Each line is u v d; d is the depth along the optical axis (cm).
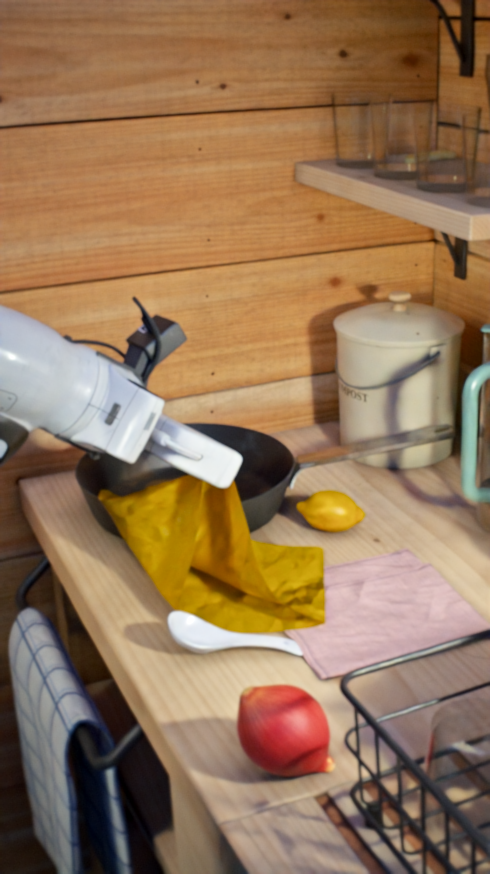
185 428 99.9
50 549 125.7
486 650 103.1
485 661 101.3
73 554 120.9
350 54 143.7
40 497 134.6
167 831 120.0
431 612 108.8
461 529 126.8
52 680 115.5
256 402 153.2
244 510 121.2
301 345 153.6
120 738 135.9
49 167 130.1
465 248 150.8
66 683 114.6
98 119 133.0
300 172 142.9
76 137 130.5
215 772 86.4
